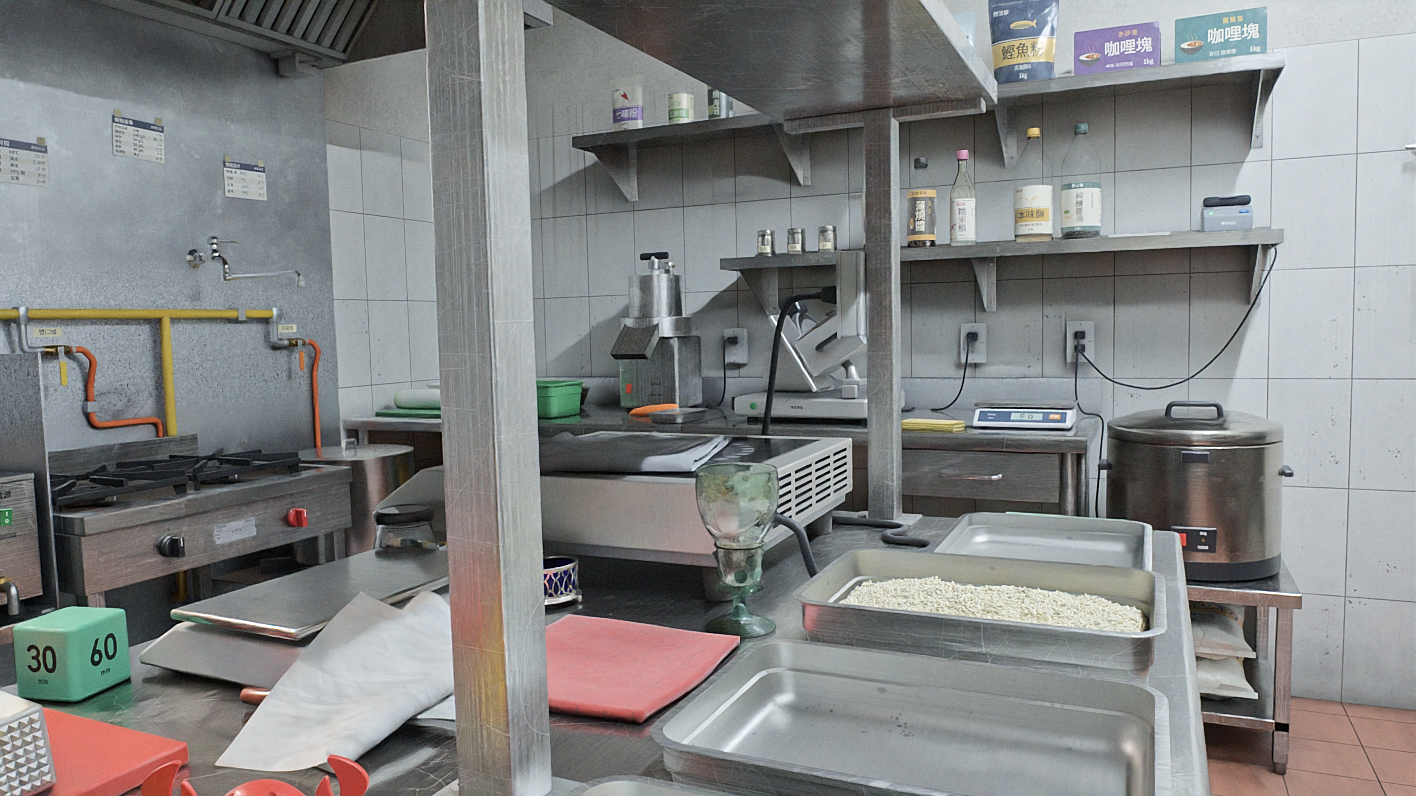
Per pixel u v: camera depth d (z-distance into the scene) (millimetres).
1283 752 2201
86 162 2442
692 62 1047
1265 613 2608
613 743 644
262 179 2933
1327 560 2601
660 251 3399
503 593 526
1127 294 2765
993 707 643
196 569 2659
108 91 2491
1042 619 749
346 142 3245
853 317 1312
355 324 3293
